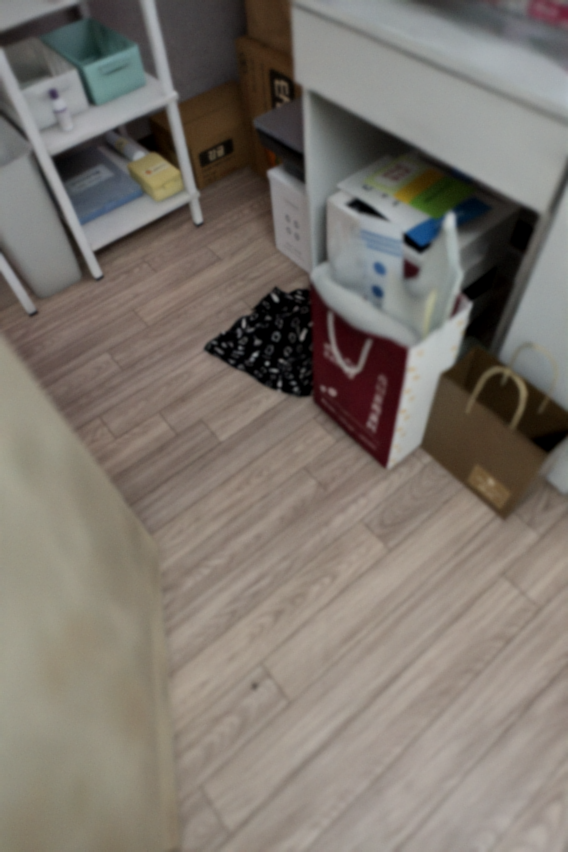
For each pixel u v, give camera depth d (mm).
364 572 1102
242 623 1063
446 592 1070
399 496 1189
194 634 1058
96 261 1590
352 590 1084
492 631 1026
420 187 1185
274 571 1116
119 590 833
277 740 951
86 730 611
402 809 886
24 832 450
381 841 866
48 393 1410
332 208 1251
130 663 814
